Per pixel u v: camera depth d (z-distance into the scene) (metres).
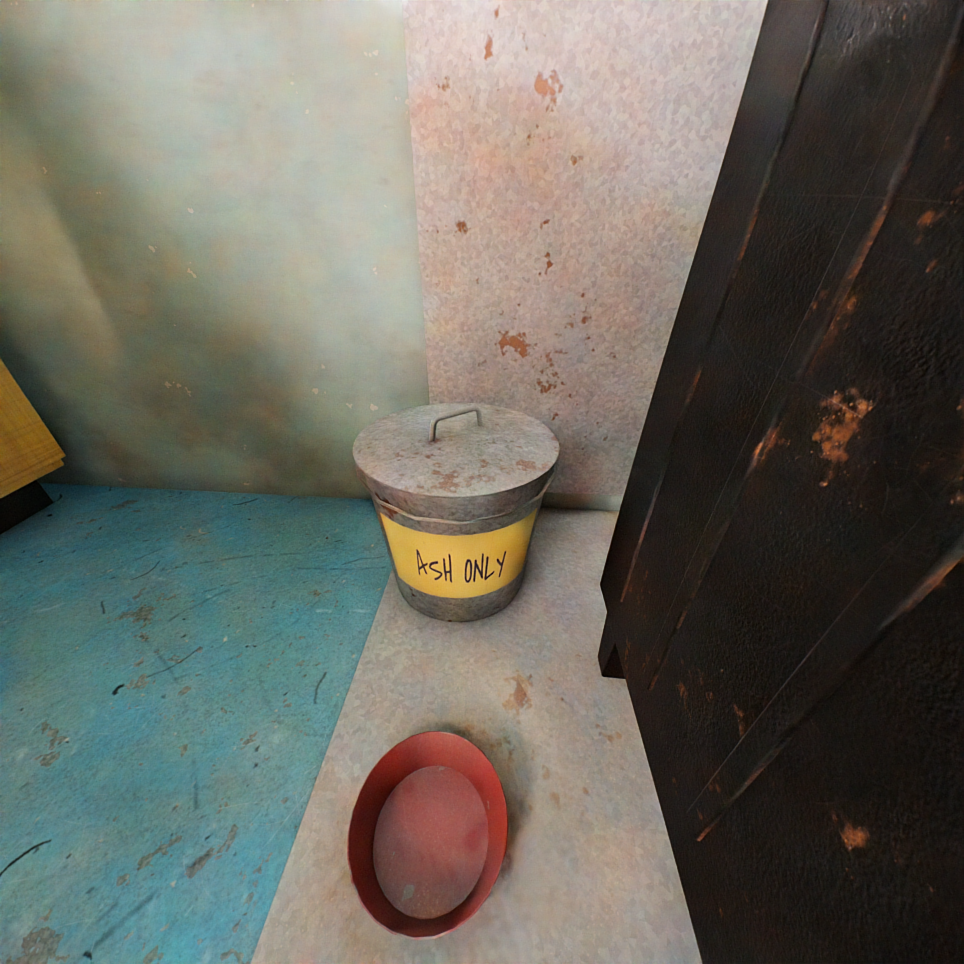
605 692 0.511
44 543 0.747
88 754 0.461
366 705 0.495
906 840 0.136
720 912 0.237
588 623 0.597
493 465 0.469
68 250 0.643
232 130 0.546
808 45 0.197
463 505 0.442
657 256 0.559
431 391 0.688
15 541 0.752
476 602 0.567
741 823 0.220
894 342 0.148
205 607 0.626
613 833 0.399
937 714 0.128
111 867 0.383
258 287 0.647
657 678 0.327
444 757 0.435
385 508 0.492
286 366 0.715
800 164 0.202
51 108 0.549
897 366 0.146
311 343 0.689
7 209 0.618
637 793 0.425
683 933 0.347
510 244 0.562
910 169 0.146
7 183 0.600
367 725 0.476
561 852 0.387
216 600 0.637
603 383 0.659
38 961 0.333
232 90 0.524
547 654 0.553
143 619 0.609
